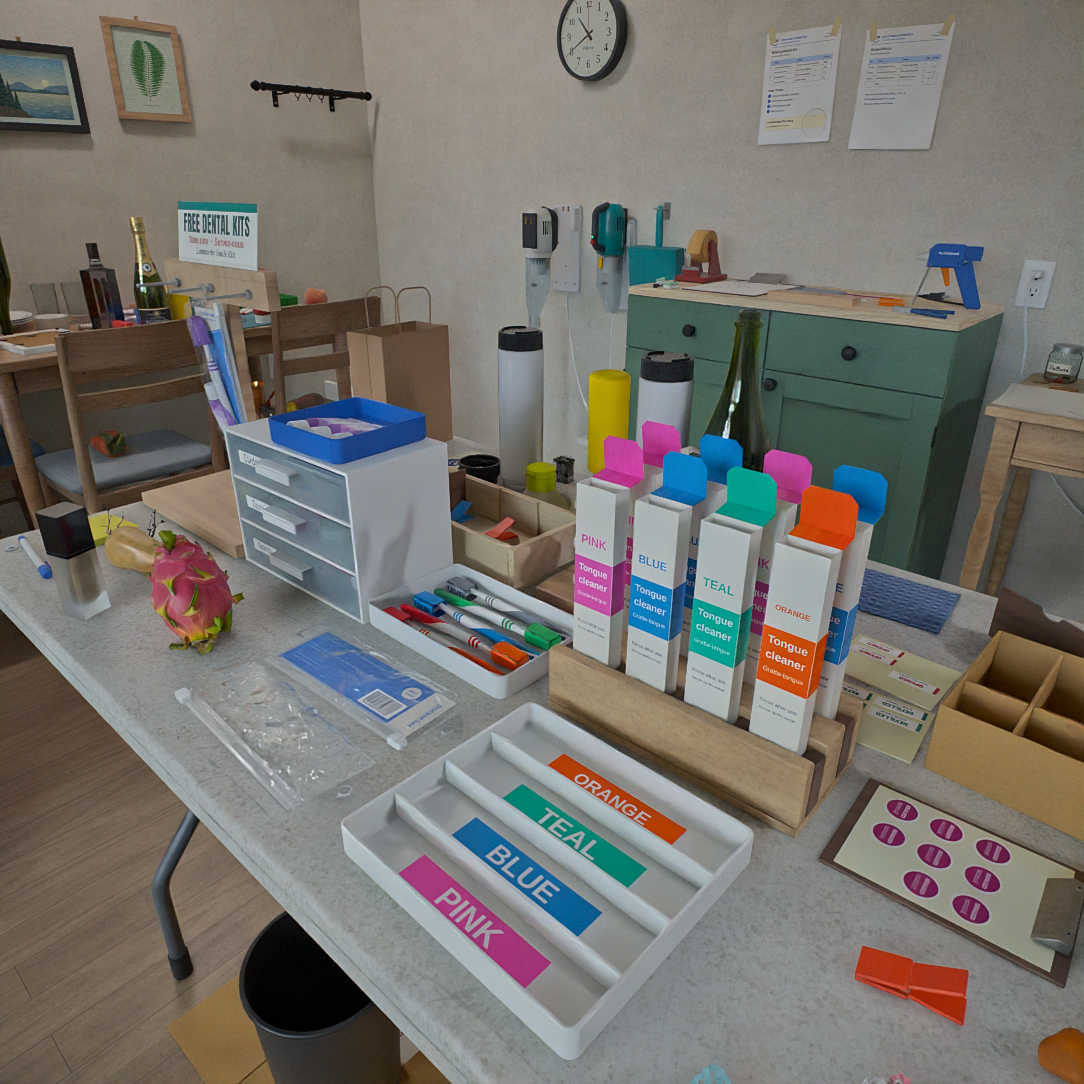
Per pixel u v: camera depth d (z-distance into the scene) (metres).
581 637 0.659
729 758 0.571
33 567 0.936
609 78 2.522
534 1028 0.421
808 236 2.257
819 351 1.917
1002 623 0.788
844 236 2.191
